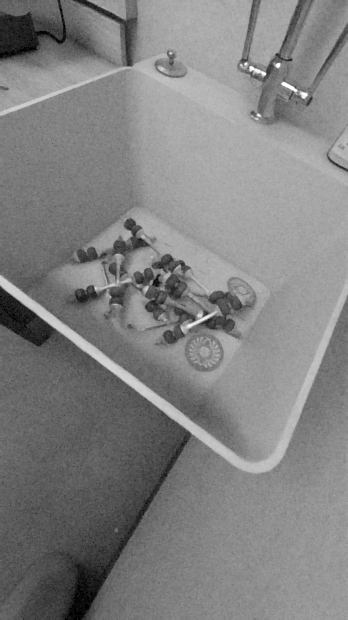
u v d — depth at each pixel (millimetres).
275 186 457
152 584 429
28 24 494
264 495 313
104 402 969
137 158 588
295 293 457
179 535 458
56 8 541
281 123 444
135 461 899
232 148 452
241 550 287
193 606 299
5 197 394
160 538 531
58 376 983
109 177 561
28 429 889
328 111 435
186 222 657
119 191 617
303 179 422
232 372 477
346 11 346
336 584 178
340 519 206
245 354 481
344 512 207
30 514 790
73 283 575
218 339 572
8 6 404
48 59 523
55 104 377
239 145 441
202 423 416
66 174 463
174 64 460
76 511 812
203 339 562
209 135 458
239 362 481
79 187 506
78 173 484
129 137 541
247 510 325
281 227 509
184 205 617
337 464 244
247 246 597
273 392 273
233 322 526
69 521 798
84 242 616
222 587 276
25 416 905
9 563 735
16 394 931
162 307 585
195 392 511
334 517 212
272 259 582
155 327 546
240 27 420
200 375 528
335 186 402
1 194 386
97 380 1000
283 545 240
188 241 689
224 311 490
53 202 474
